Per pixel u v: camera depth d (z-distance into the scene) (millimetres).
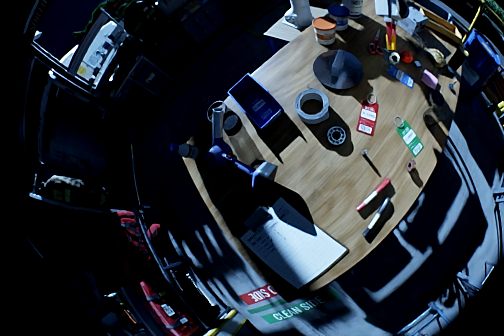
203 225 1347
